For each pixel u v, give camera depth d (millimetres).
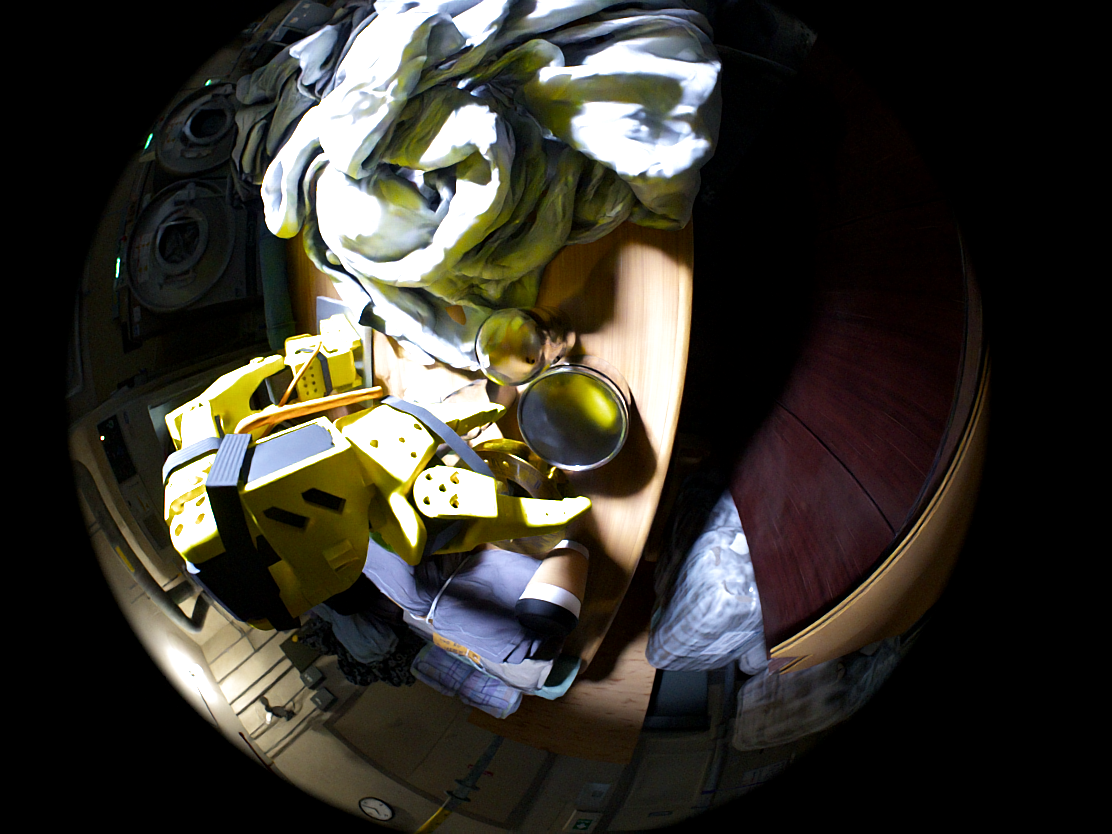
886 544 65
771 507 326
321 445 67
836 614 65
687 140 100
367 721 888
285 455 59
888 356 107
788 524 260
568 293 204
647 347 194
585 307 202
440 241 144
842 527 143
